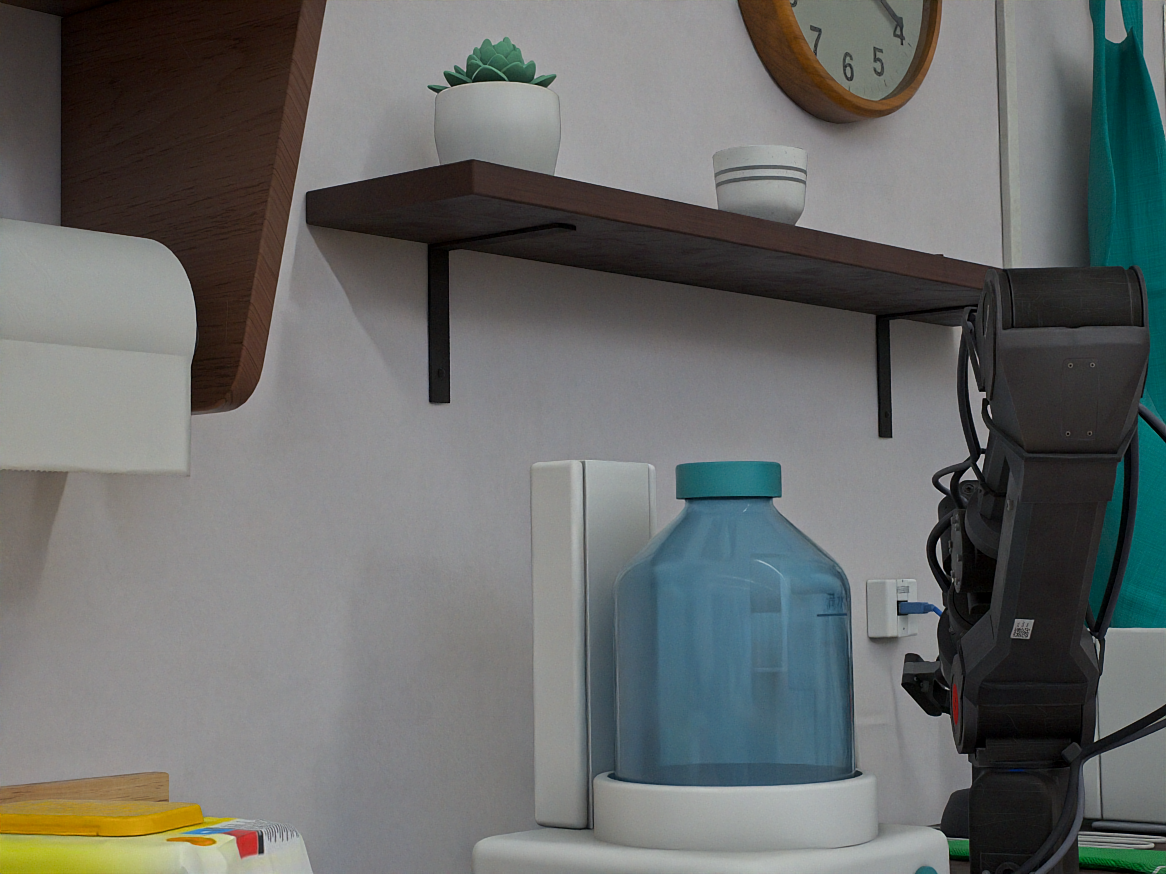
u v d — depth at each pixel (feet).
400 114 4.661
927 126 6.382
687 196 5.444
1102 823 5.794
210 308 3.645
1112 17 7.383
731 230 4.749
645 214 4.514
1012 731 4.241
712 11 5.575
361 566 4.492
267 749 4.264
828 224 5.938
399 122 4.657
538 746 4.150
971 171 6.569
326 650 4.402
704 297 5.475
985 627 4.174
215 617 4.182
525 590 4.883
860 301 5.782
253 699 4.244
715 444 5.474
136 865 2.848
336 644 4.424
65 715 3.900
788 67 5.703
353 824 4.431
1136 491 4.002
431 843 4.603
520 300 4.928
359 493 4.500
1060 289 3.698
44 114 3.941
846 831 3.802
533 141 4.414
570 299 5.066
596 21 5.202
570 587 4.113
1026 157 6.846
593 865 3.792
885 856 3.865
